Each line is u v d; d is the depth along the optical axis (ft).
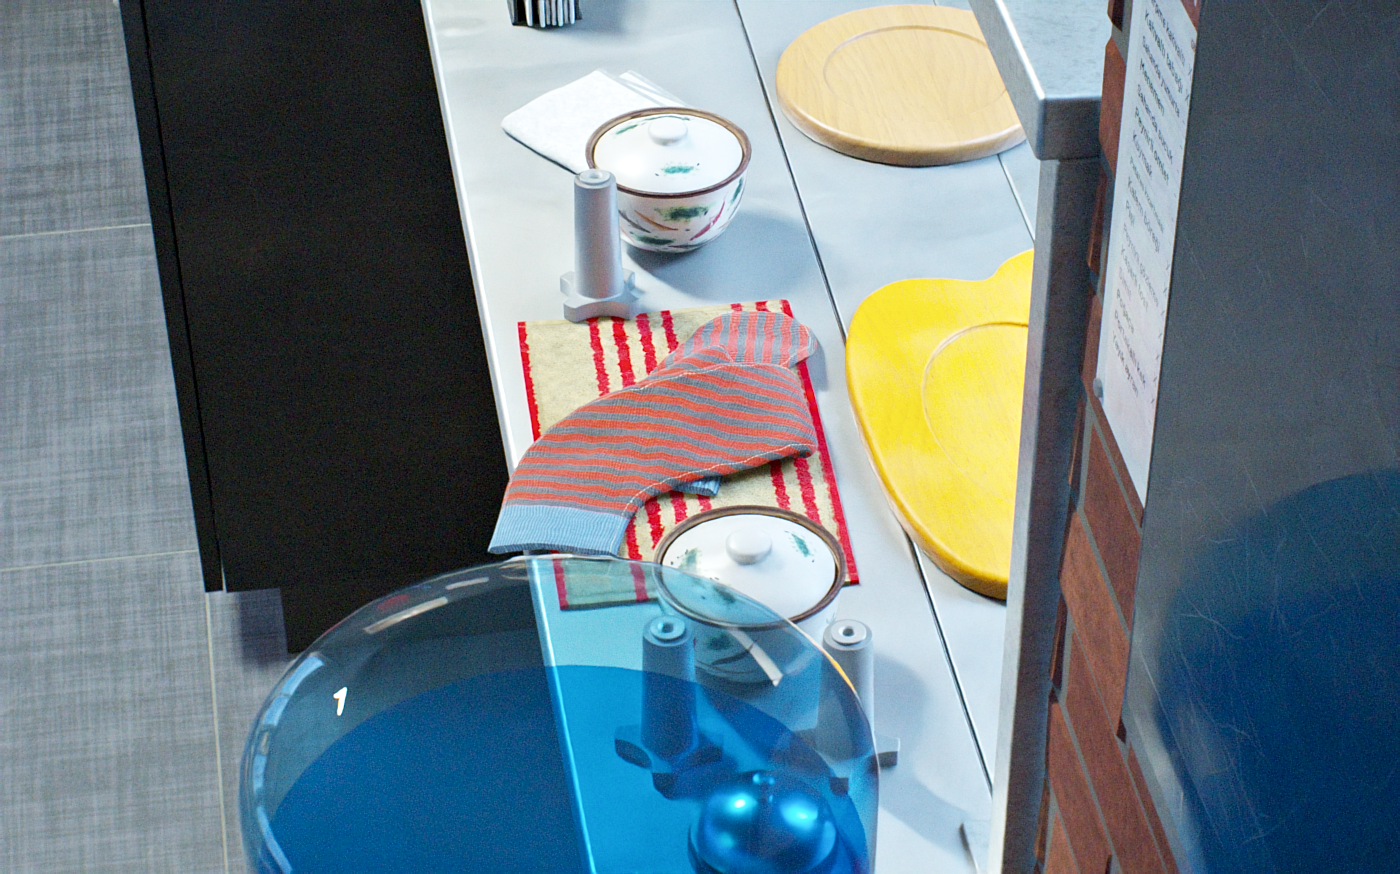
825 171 8.362
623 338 7.801
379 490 10.722
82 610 11.309
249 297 10.128
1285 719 3.565
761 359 7.630
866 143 8.365
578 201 7.721
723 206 7.936
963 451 7.416
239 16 9.464
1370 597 3.228
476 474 10.742
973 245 8.115
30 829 10.505
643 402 7.447
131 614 11.293
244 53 9.548
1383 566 3.178
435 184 9.958
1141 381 4.982
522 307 7.917
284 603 10.987
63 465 11.912
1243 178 3.494
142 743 10.807
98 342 12.477
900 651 6.980
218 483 10.597
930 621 7.053
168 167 9.767
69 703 10.953
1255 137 3.435
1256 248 3.476
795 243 8.121
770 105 8.608
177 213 9.880
